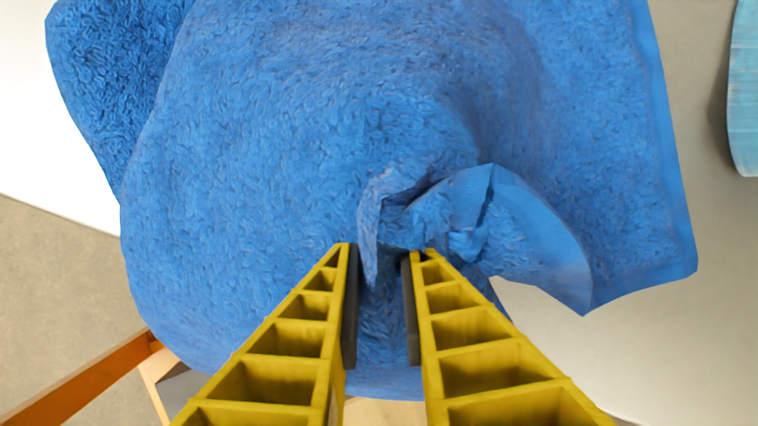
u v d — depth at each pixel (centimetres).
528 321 17.2
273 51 11.9
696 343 17.5
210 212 12.4
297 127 10.5
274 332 7.7
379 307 9.1
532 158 15.3
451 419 5.7
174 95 12.7
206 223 12.5
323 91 10.4
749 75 16.3
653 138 16.7
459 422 5.7
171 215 13.1
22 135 16.4
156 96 14.6
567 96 16.5
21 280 95.1
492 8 14.8
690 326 17.4
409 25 12.2
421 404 20.9
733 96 16.5
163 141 12.9
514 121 13.8
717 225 17.4
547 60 16.3
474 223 9.5
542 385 5.8
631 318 17.4
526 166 15.0
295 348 7.7
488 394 5.7
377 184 9.3
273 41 12.2
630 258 16.7
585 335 17.3
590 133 16.6
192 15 13.1
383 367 10.4
